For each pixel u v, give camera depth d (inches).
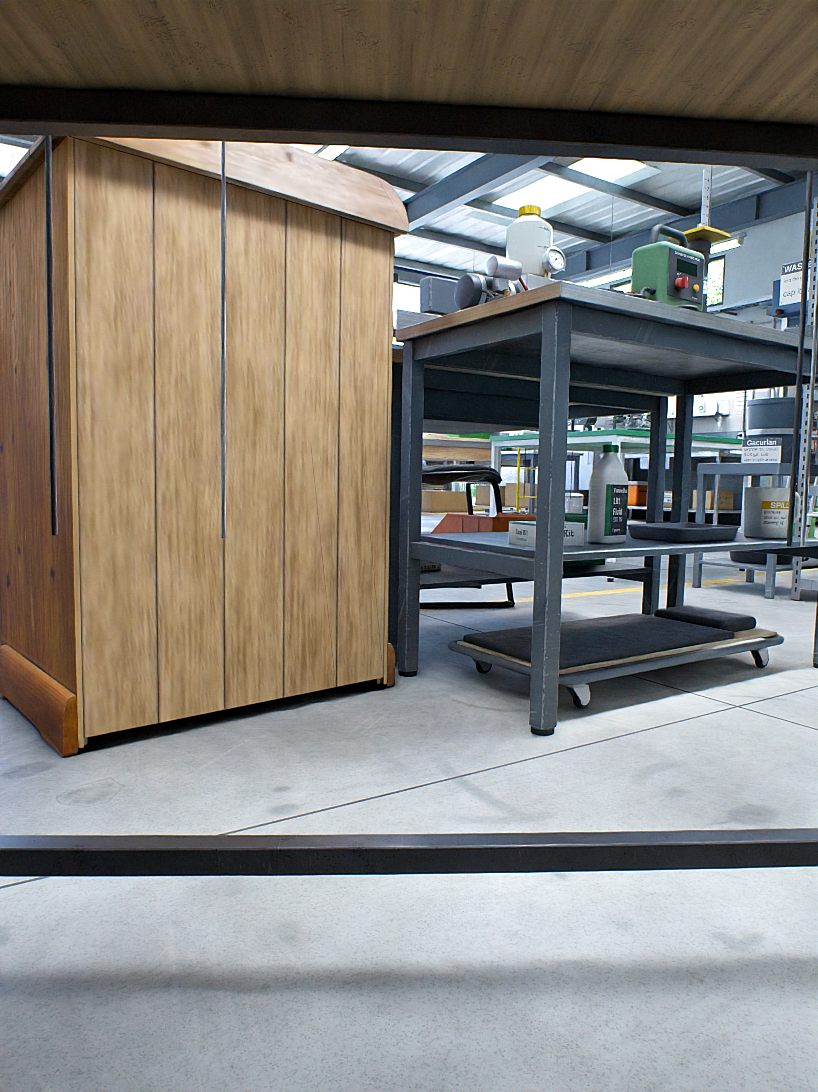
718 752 53.96
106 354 50.00
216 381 55.41
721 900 34.53
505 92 25.27
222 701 57.85
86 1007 26.66
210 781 47.14
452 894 34.74
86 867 27.77
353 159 334.98
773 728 59.52
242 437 57.19
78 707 50.62
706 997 27.86
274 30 21.93
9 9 20.96
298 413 60.32
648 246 67.17
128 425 51.37
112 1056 24.40
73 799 43.99
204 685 56.73
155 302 51.91
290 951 30.24
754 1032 26.04
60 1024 25.77
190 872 28.02
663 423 96.71
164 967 29.03
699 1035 25.88
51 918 32.04
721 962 29.96
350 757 51.77
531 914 33.22
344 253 62.00
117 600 51.83
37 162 51.37
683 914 33.36
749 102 25.47
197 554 55.52
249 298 56.63
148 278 51.44
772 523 77.17
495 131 26.24
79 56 23.39
